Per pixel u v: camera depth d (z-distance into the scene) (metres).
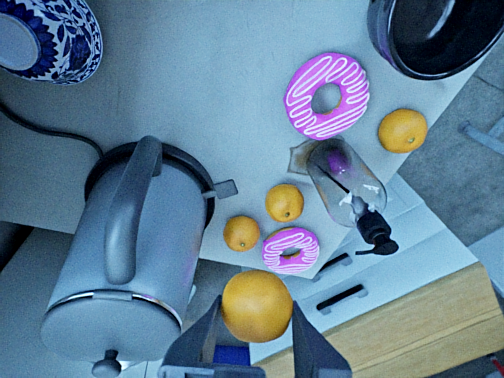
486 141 1.267
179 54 0.327
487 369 3.341
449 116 1.368
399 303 0.815
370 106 0.388
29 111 0.346
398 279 0.858
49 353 0.410
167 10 0.302
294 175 0.440
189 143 0.391
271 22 0.318
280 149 0.411
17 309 0.438
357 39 0.337
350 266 0.981
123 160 0.367
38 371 0.390
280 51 0.336
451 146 1.470
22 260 0.499
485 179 1.625
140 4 0.296
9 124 0.352
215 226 0.483
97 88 0.339
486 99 1.337
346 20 0.324
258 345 1.004
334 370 0.166
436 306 0.841
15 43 0.231
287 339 0.952
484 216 1.804
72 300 0.226
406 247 0.905
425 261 0.844
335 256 1.043
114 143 0.380
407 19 0.318
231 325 0.220
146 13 0.301
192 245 0.326
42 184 0.404
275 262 0.500
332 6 0.315
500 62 1.242
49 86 0.332
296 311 0.225
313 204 0.478
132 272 0.237
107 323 0.235
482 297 0.839
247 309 0.212
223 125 0.381
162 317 0.245
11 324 0.420
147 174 0.251
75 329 0.236
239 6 0.306
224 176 0.428
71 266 0.256
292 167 0.431
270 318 0.212
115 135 0.374
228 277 1.888
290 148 0.412
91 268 0.246
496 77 1.280
